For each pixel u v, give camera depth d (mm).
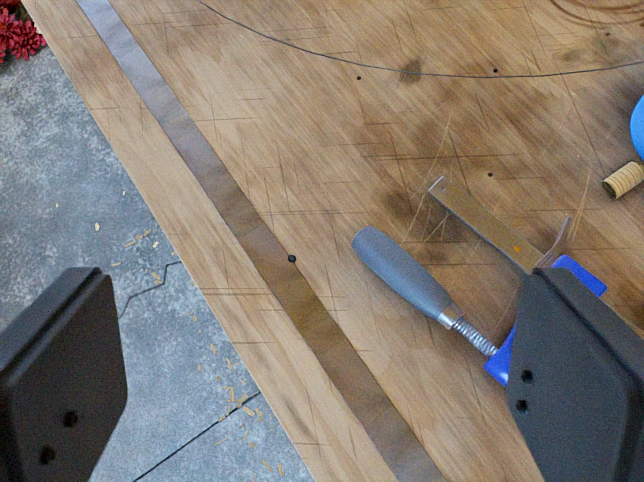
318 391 432
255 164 511
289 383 437
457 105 501
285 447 1242
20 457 73
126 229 1496
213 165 516
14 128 1673
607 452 74
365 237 441
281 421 428
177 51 571
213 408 1296
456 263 450
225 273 478
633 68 487
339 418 423
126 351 1376
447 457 402
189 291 1407
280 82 539
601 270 432
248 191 502
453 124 495
